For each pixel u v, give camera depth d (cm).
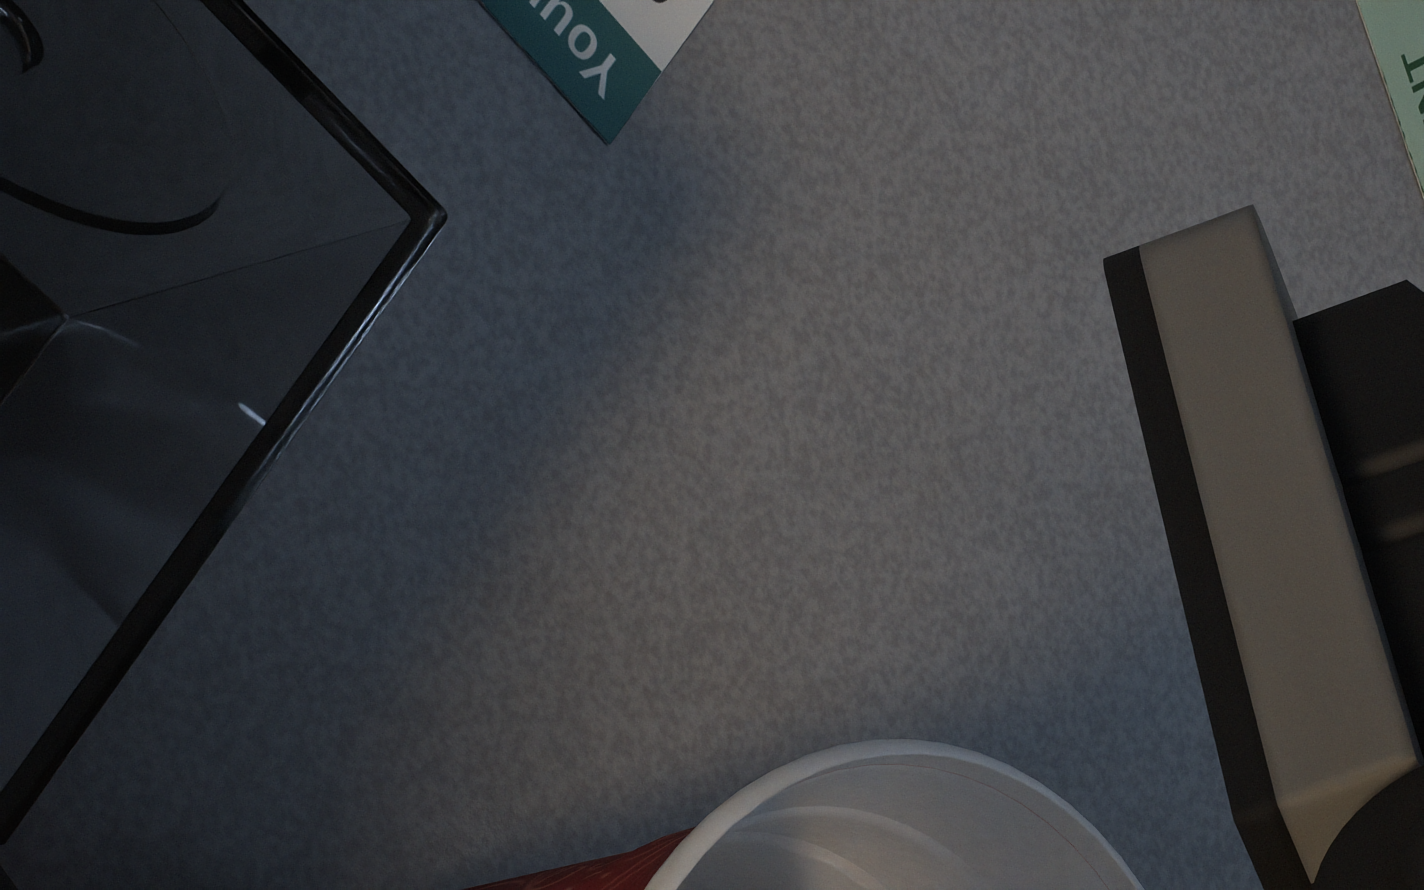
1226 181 55.9
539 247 47.5
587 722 47.1
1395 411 15.1
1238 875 54.3
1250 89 56.5
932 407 51.5
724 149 49.7
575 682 47.0
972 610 51.6
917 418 51.3
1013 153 53.1
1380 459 14.9
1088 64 54.3
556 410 47.4
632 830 47.3
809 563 49.8
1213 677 13.7
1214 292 15.4
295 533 44.6
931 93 52.2
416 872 45.2
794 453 49.8
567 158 47.9
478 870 45.8
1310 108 57.3
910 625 50.8
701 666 48.4
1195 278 15.5
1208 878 53.9
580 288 47.8
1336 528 14.1
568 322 47.6
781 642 49.3
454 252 46.6
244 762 43.8
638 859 36.7
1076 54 54.2
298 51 45.5
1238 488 14.4
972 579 51.6
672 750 47.9
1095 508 53.3
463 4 47.2
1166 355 15.2
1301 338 15.6
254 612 44.1
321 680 44.6
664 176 48.9
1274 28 57.0
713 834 34.6
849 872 39.1
